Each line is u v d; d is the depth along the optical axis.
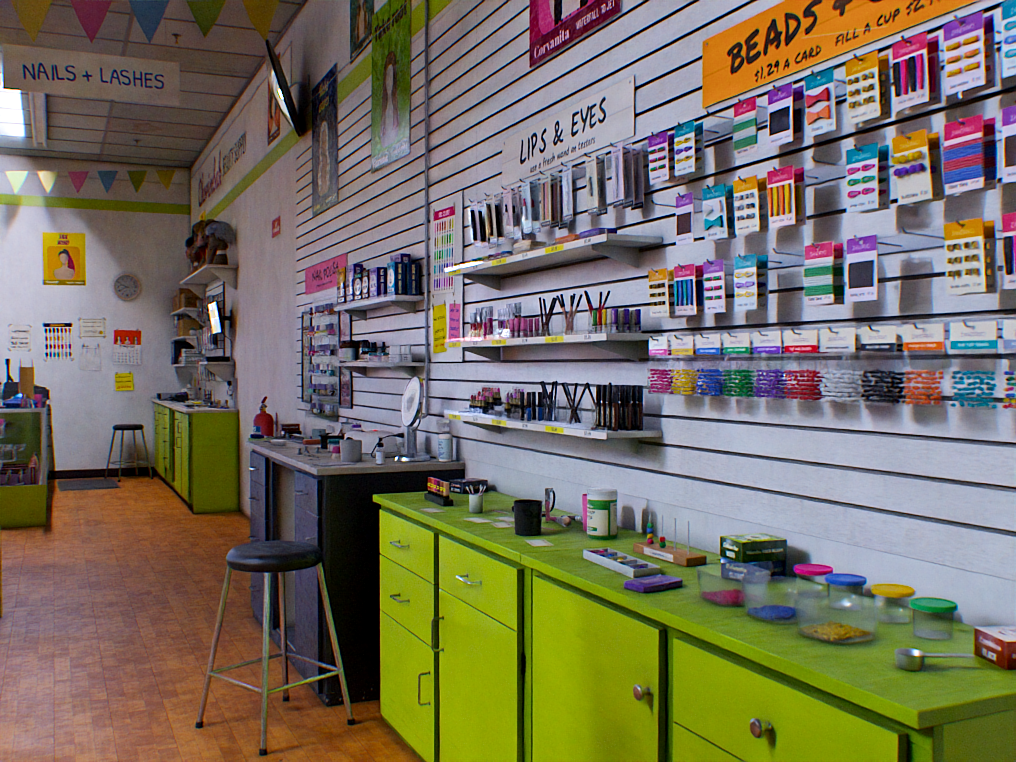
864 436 2.017
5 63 5.210
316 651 3.807
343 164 5.616
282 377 7.135
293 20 6.760
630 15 2.824
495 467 3.706
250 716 3.648
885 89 1.859
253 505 4.989
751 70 2.327
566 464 3.194
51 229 11.236
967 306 1.785
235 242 8.949
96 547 7.044
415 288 4.404
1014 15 1.567
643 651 1.978
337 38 5.726
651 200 2.500
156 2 5.742
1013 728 1.411
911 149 1.765
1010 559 1.706
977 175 1.633
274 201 7.366
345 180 5.578
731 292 2.412
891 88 1.944
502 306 3.641
